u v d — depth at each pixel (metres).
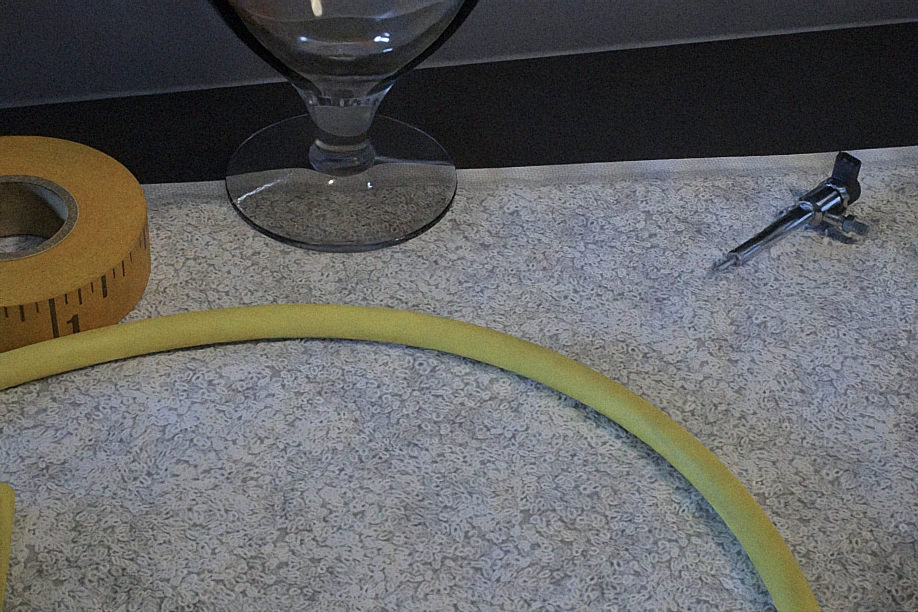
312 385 0.379
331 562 0.341
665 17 0.496
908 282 0.415
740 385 0.385
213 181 0.433
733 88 0.484
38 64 0.457
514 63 0.489
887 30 0.511
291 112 0.465
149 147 0.450
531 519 0.352
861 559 0.348
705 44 0.501
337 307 0.388
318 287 0.404
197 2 0.457
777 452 0.370
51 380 0.377
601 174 0.443
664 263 0.417
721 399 0.381
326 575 0.339
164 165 0.445
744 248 0.412
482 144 0.458
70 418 0.368
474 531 0.349
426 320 0.385
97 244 0.387
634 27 0.495
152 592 0.333
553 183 0.440
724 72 0.490
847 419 0.378
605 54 0.494
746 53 0.498
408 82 0.479
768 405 0.381
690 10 0.496
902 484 0.364
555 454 0.366
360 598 0.335
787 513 0.356
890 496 0.361
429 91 0.476
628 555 0.346
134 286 0.392
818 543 0.351
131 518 0.348
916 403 0.383
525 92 0.478
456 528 0.349
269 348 0.388
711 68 0.491
